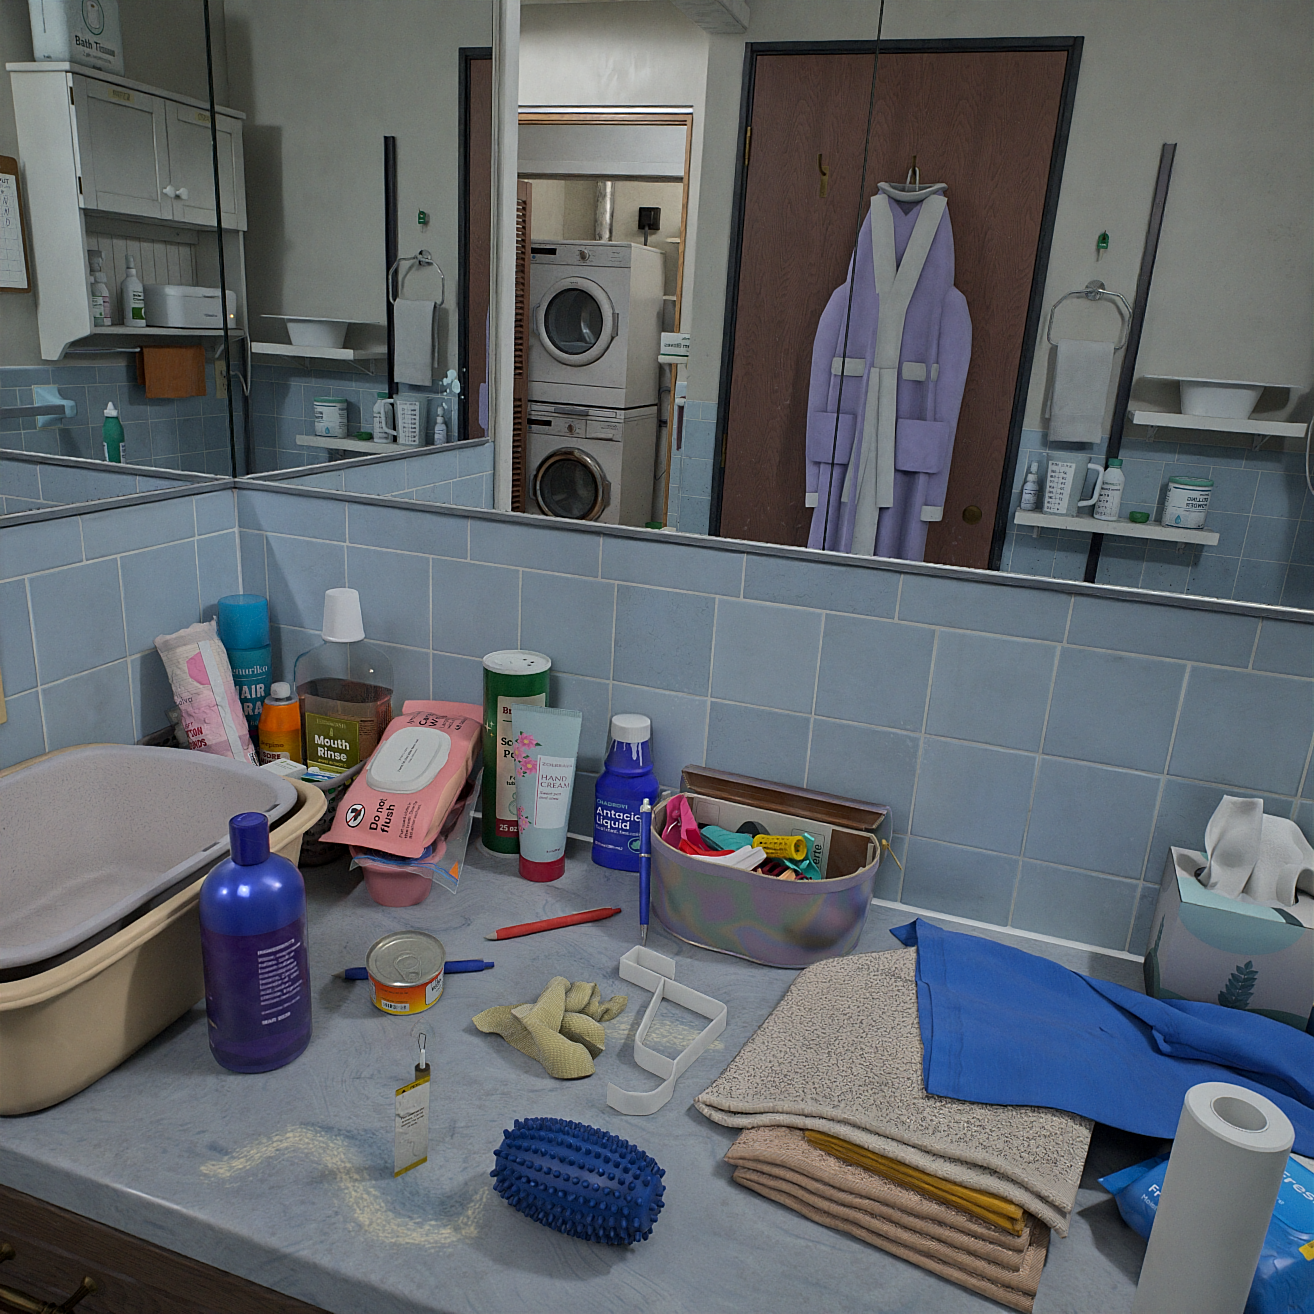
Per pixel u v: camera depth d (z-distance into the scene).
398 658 1.231
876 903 1.113
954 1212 0.696
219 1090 0.794
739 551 1.065
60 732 1.062
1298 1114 0.811
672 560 1.089
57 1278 0.772
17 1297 0.743
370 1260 0.661
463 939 1.004
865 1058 0.810
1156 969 0.947
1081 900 1.045
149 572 1.139
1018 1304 0.651
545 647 1.164
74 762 1.021
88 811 1.025
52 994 0.700
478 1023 0.872
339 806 1.058
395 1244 0.673
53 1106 0.769
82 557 1.054
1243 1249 0.566
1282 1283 0.628
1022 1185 0.701
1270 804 0.964
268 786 0.987
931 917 1.093
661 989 0.924
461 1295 0.641
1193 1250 0.575
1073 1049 0.806
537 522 1.120
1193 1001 0.910
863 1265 0.679
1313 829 0.958
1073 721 1.001
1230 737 0.960
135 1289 0.744
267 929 0.778
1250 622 0.929
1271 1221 0.664
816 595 1.049
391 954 0.906
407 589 1.202
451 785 1.083
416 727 1.135
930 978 0.939
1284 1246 0.647
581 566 1.124
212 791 1.022
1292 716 0.938
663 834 1.085
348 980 0.933
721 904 0.980
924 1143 0.725
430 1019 0.888
